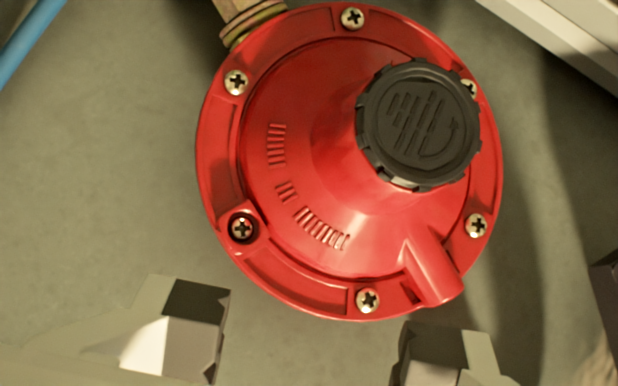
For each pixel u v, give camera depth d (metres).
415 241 0.294
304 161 0.283
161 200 0.317
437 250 0.296
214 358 0.147
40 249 0.303
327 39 0.307
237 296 0.320
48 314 0.301
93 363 0.112
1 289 0.297
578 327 0.357
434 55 0.319
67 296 0.303
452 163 0.256
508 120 0.362
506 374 0.345
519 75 0.366
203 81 0.328
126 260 0.311
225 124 0.293
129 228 0.313
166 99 0.323
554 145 0.366
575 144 0.369
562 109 0.370
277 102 0.290
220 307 0.151
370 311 0.294
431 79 0.259
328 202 0.283
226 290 0.158
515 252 0.354
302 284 0.293
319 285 0.294
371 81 0.258
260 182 0.287
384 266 0.295
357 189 0.269
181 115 0.324
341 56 0.298
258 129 0.289
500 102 0.362
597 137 0.373
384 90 0.254
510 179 0.358
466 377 0.144
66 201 0.308
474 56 0.361
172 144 0.321
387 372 0.332
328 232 0.286
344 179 0.270
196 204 0.321
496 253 0.351
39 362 0.109
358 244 0.289
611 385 0.357
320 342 0.326
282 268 0.292
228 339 0.317
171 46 0.327
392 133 0.253
